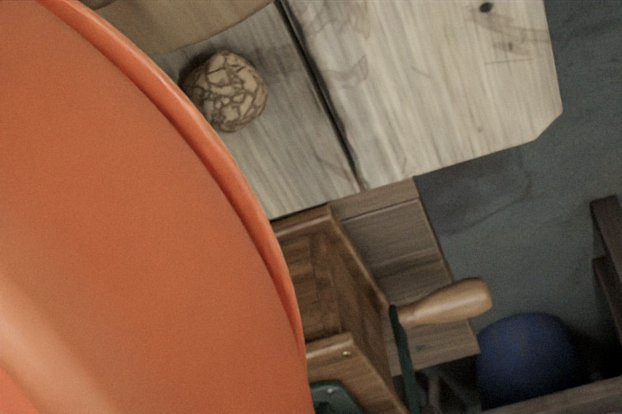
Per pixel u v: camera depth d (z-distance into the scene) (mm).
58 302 62
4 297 59
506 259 2232
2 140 69
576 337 2548
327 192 526
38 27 86
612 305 2204
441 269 751
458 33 452
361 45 450
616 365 2596
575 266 2293
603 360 2663
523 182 2027
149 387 66
